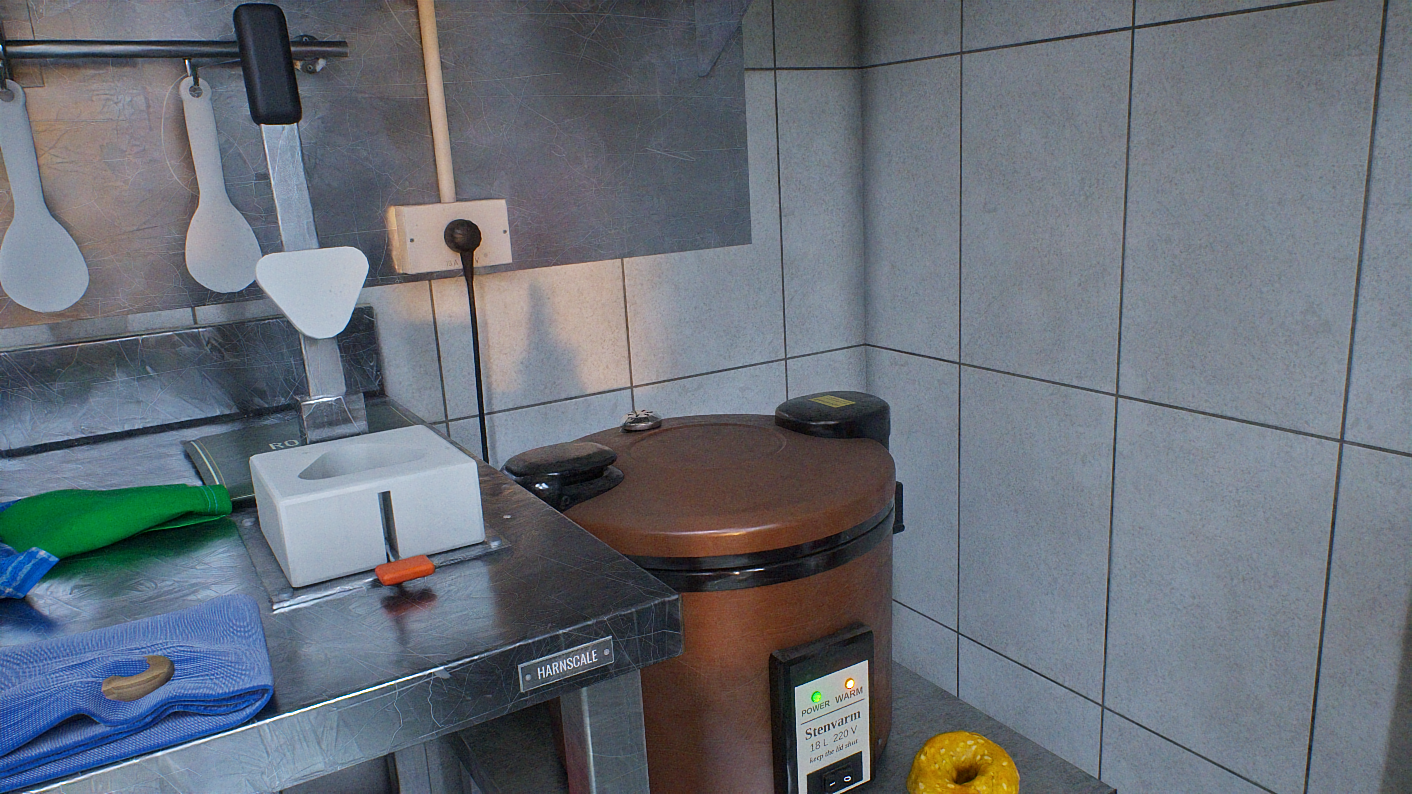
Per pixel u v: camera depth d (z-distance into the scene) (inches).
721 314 55.13
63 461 37.47
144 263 40.50
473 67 45.82
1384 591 37.51
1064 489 49.67
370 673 20.50
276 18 28.18
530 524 28.34
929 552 59.11
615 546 35.66
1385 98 34.64
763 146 54.57
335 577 24.87
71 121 38.40
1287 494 40.05
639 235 51.68
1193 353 42.47
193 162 40.75
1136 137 42.99
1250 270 39.75
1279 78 37.53
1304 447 39.14
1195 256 41.64
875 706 40.35
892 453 60.42
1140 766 48.62
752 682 36.52
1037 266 48.70
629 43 49.50
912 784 39.43
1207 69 39.82
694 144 52.36
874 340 60.03
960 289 53.32
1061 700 52.26
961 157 51.65
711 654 36.10
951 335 54.48
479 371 46.36
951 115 51.73
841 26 55.77
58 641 21.98
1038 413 50.24
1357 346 36.83
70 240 36.47
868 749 38.66
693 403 55.24
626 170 50.65
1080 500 48.94
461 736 46.21
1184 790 46.69
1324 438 38.42
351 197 44.12
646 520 35.51
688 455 40.70
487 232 46.14
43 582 26.13
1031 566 52.42
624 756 24.42
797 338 58.10
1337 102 35.97
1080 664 50.74
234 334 42.21
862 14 56.05
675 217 52.56
